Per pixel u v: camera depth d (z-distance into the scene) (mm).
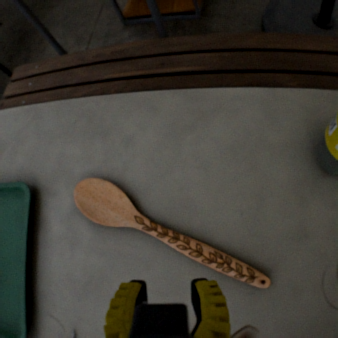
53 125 427
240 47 721
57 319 324
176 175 347
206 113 364
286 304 267
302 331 252
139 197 350
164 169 354
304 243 283
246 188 320
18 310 337
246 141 338
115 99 410
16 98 898
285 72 675
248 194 317
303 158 313
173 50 773
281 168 317
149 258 322
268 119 340
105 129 396
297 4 1125
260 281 273
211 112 362
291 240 289
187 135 360
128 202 339
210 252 293
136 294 171
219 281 295
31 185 402
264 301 275
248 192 318
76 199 357
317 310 255
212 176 335
